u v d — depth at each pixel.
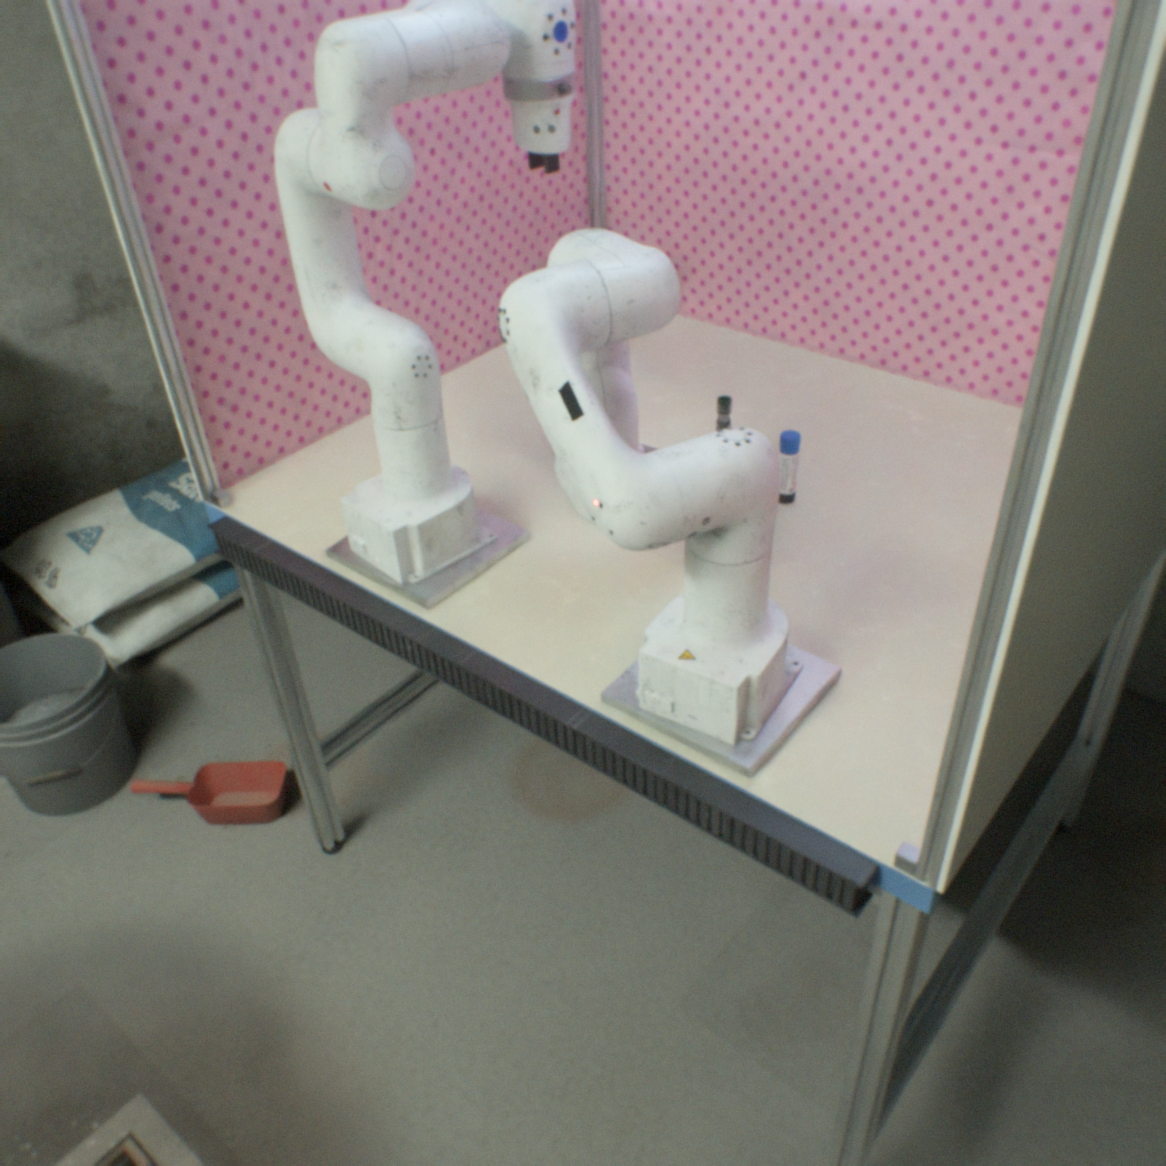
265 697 2.178
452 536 1.247
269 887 1.801
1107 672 1.612
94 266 2.357
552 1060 1.539
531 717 1.112
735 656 1.001
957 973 1.383
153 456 2.643
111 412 2.515
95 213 2.316
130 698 2.192
